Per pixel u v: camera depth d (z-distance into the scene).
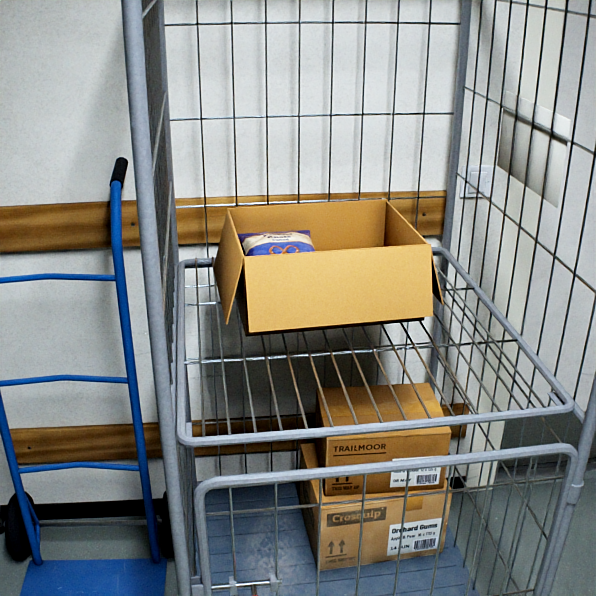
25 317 1.898
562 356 2.263
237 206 1.716
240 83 1.693
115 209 1.599
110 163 1.742
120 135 1.715
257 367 2.048
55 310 1.899
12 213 1.747
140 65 0.814
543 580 1.321
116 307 1.916
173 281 1.600
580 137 1.939
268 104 1.723
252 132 1.749
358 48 1.686
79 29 1.593
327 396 1.833
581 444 1.179
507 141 1.438
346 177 1.827
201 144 1.639
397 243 1.562
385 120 1.772
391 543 1.816
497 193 1.892
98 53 1.623
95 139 1.711
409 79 1.732
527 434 2.390
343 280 1.349
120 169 1.647
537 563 2.048
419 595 1.739
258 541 1.910
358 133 1.779
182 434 1.109
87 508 2.202
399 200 1.848
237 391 2.077
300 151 1.784
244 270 1.322
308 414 2.130
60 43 1.602
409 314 1.383
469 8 1.570
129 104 0.835
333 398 1.825
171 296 1.448
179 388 1.228
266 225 1.587
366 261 1.352
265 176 1.802
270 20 1.635
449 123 1.793
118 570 2.016
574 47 1.823
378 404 1.801
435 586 1.763
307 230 1.586
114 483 2.178
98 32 1.602
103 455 2.101
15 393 1.999
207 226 1.822
